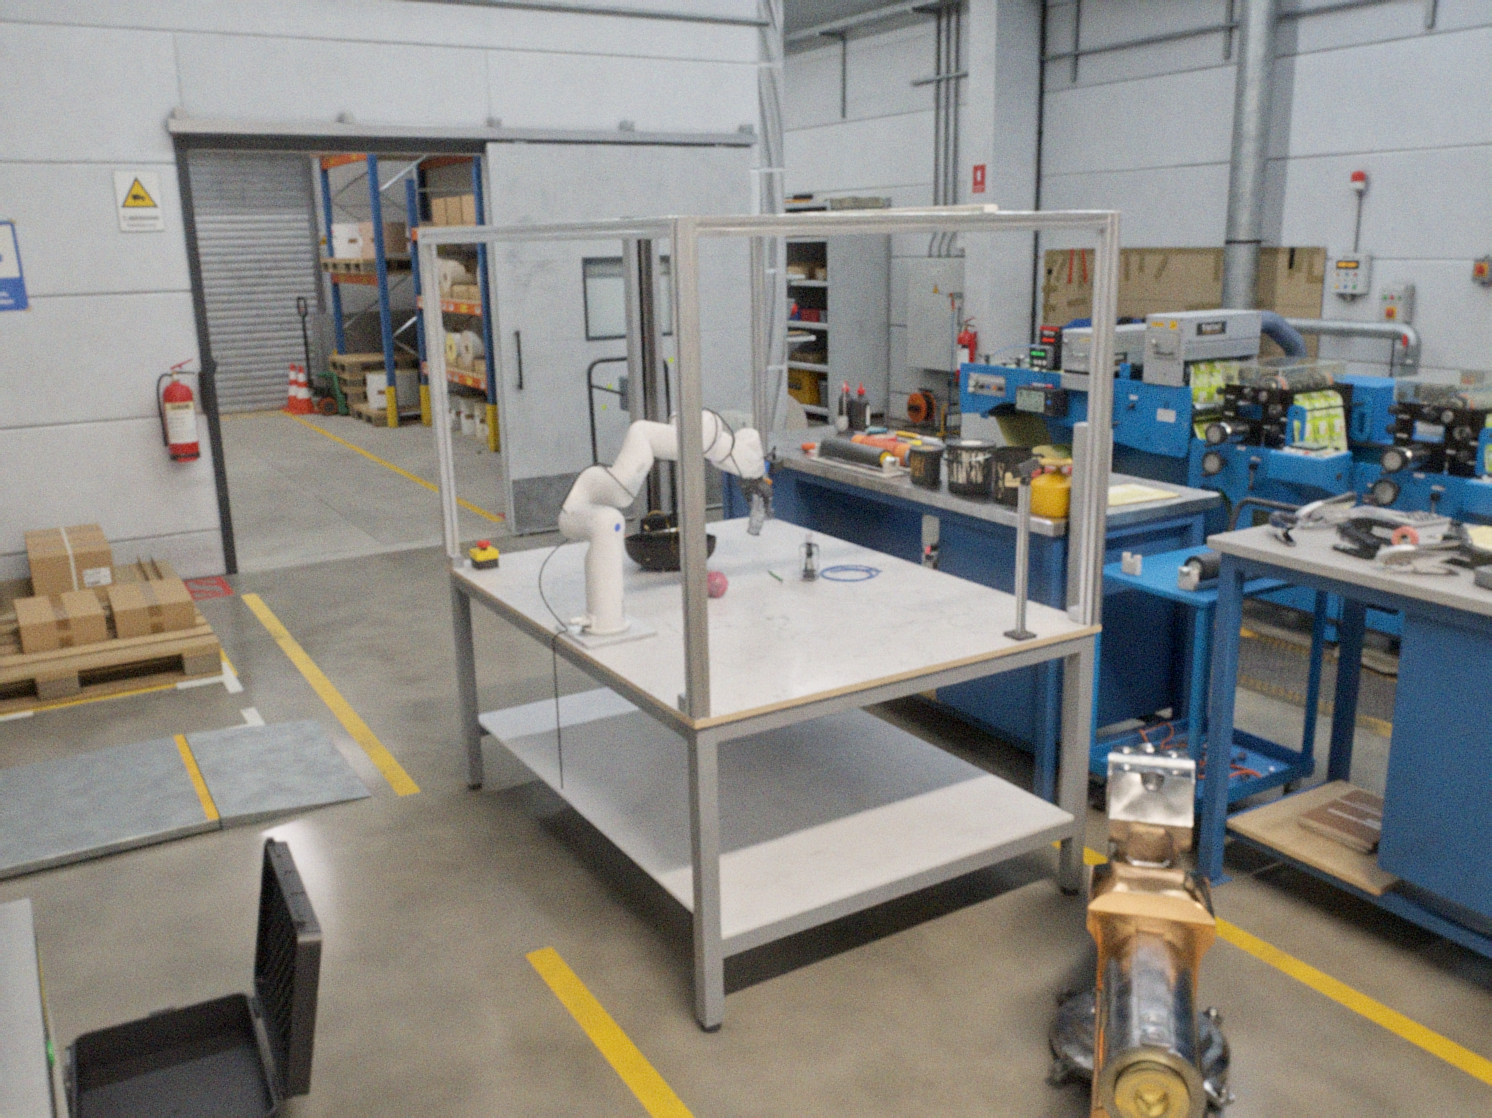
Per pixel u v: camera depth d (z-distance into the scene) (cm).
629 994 297.9
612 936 322.9
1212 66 854.8
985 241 1000.0
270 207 1344.3
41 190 609.5
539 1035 283.2
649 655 304.4
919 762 366.8
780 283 828.5
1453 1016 283.1
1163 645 410.7
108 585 584.2
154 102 626.3
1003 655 306.3
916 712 469.4
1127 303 944.8
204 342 658.4
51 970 313.0
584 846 371.1
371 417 1258.0
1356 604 352.2
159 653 512.1
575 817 389.9
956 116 1078.7
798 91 1273.0
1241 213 812.6
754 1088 264.1
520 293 733.4
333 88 666.8
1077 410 631.4
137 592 553.7
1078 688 323.1
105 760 429.6
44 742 458.5
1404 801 291.5
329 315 1374.6
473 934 325.2
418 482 942.5
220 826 385.4
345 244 1291.0
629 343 632.7
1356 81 769.2
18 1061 151.6
